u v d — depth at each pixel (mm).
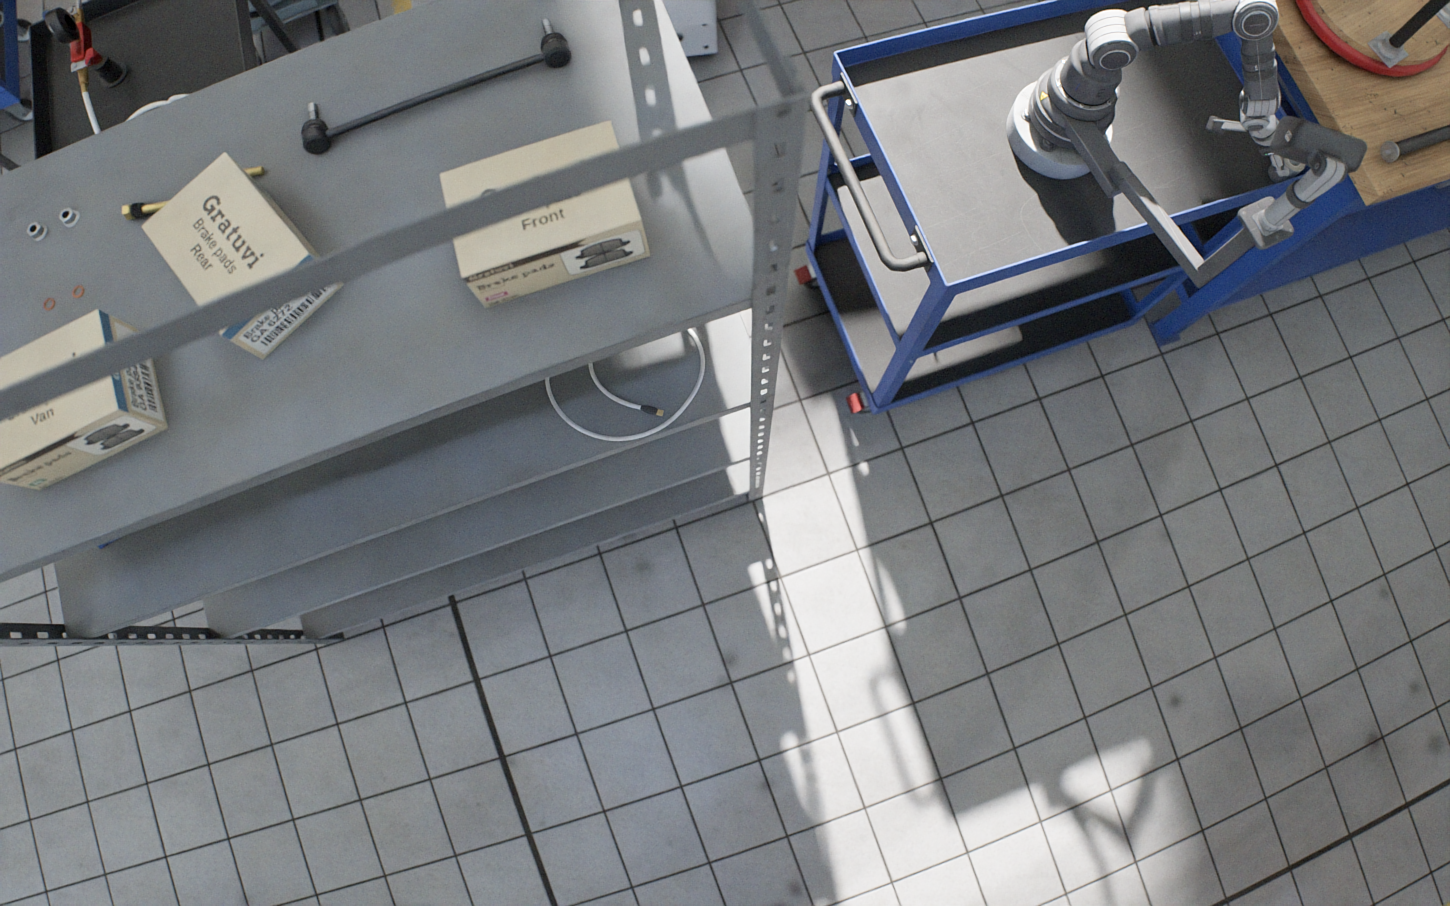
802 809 1914
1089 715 1954
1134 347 2144
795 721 1957
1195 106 1338
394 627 2002
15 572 769
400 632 1999
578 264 788
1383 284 2187
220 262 741
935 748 1941
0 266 829
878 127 1323
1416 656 1969
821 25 2350
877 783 1926
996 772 1927
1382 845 1868
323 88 868
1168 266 1657
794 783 1927
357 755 1936
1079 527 2047
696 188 836
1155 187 1304
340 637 1992
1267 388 2121
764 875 1882
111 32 1436
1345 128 1284
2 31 2236
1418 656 1968
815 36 2342
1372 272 2194
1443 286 2187
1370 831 1877
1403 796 1894
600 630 2002
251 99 867
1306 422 2101
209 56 1417
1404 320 2164
